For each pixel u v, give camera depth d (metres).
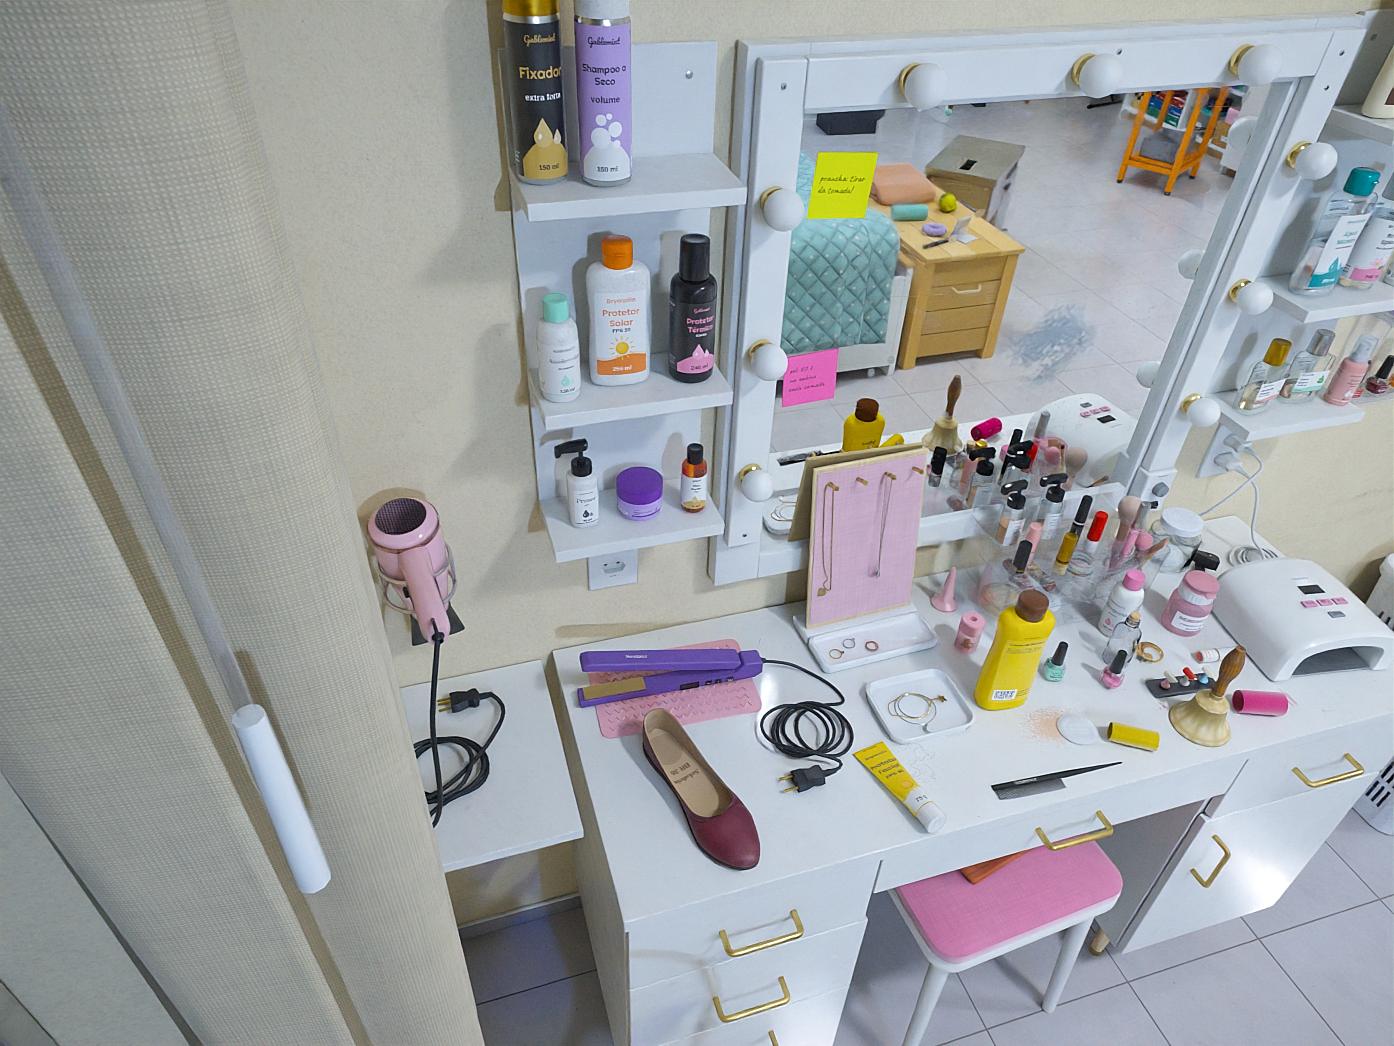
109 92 0.293
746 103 0.996
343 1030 0.555
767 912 1.233
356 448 1.143
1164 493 1.558
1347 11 1.191
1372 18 1.194
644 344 1.082
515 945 1.863
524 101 0.888
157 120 0.303
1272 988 1.851
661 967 1.237
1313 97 1.188
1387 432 1.771
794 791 1.265
